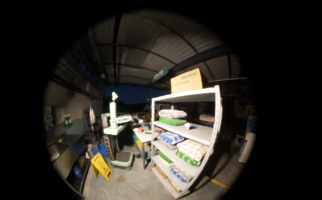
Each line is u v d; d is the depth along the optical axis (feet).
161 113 3.294
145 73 13.686
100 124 7.988
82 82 4.557
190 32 2.231
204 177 2.288
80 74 3.466
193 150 1.655
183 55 6.443
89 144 4.944
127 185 2.502
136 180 3.006
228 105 16.956
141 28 2.678
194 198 1.132
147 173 3.698
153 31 3.139
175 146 2.781
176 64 8.962
